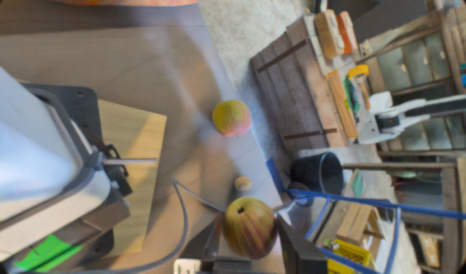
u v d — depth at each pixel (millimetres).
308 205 1167
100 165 71
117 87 250
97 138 140
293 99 1136
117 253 209
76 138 73
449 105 1687
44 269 91
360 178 1730
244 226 183
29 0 211
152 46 289
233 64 1159
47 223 69
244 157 370
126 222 218
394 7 1135
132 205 224
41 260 86
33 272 85
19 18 204
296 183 1185
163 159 272
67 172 63
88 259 187
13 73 195
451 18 2099
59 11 226
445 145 2117
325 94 978
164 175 269
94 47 241
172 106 293
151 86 278
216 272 125
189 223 281
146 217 231
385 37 2563
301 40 956
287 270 165
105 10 257
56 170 58
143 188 234
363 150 2349
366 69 1064
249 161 376
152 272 242
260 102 1260
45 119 71
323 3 2268
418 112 1843
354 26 1289
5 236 59
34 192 55
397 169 1537
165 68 296
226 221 198
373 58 2269
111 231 201
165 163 273
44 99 84
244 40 1260
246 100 1180
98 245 193
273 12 1542
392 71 2177
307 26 909
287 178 1313
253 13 1370
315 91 1011
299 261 136
